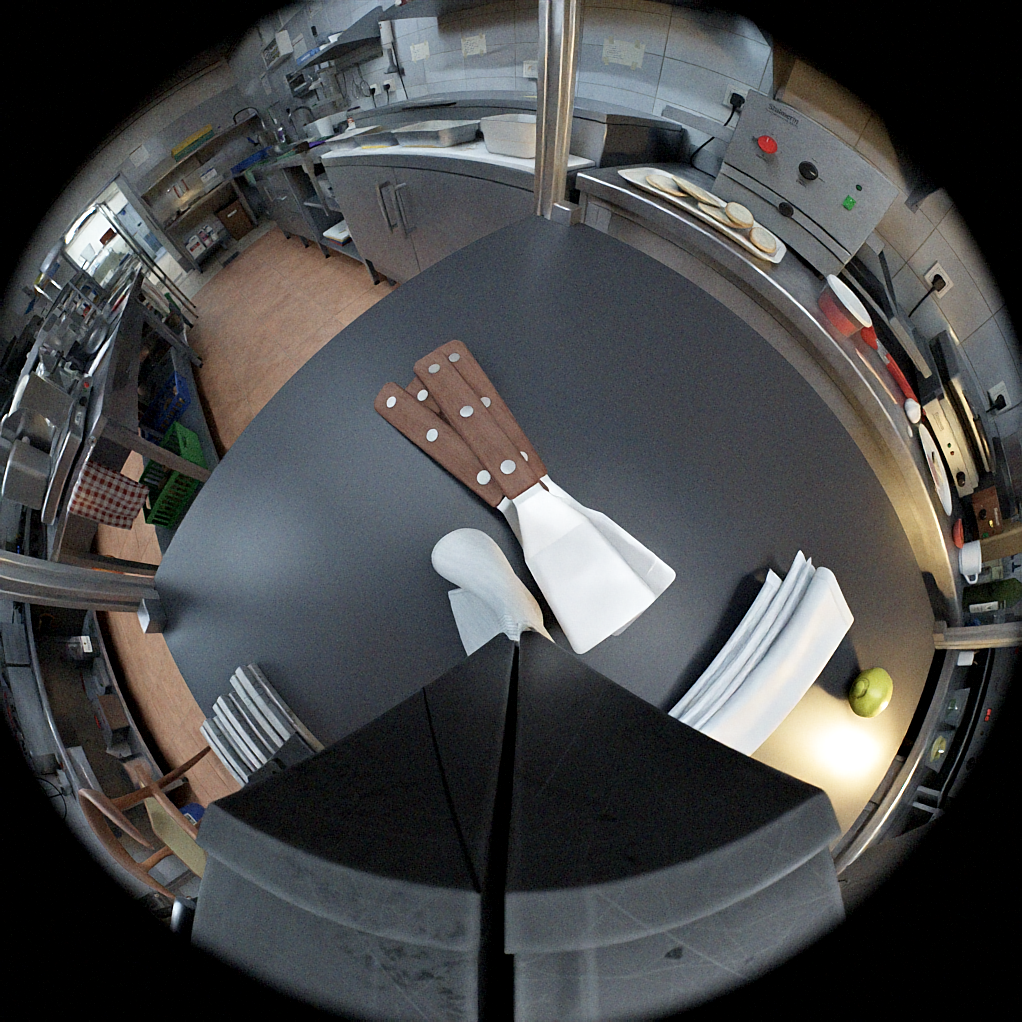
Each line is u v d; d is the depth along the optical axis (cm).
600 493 28.7
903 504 29.6
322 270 159.1
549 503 24.1
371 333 34.5
